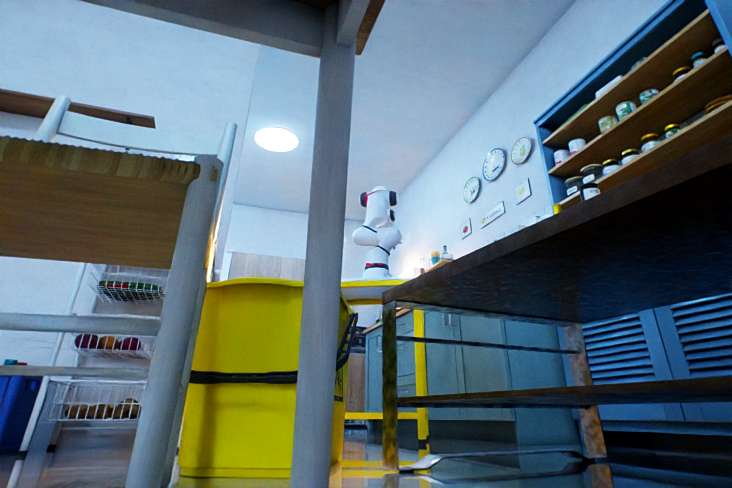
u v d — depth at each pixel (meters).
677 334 1.415
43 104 1.947
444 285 0.920
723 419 1.254
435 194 4.216
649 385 0.499
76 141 2.046
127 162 0.527
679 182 0.516
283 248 5.286
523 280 0.886
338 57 0.569
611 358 1.639
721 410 1.262
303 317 0.426
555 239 0.680
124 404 1.541
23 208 0.608
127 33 2.386
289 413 0.848
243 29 0.560
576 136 2.310
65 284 1.782
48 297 1.744
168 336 0.457
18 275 1.743
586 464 1.040
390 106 3.648
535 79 2.986
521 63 3.176
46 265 1.789
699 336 1.355
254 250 5.161
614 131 1.951
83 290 1.793
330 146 0.506
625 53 1.944
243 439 0.832
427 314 2.584
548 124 2.468
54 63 2.177
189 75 2.398
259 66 3.228
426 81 3.374
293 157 4.369
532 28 2.911
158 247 0.748
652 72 1.880
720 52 1.539
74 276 1.804
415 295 0.996
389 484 0.738
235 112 2.391
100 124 1.003
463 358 2.140
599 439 1.162
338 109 0.533
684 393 0.570
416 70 3.266
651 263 0.788
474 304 1.077
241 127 2.363
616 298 1.024
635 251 0.730
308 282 0.439
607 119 2.026
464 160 3.769
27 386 1.417
